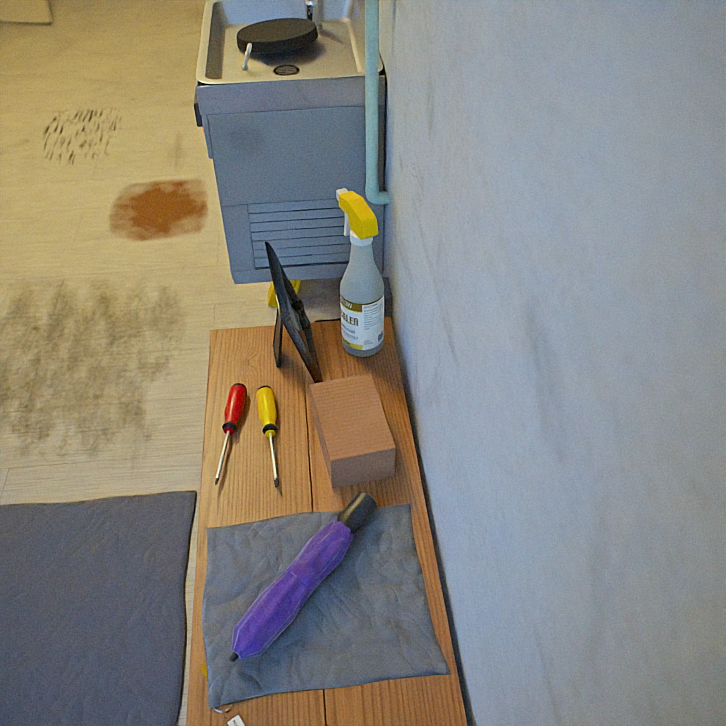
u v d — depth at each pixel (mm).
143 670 1426
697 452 332
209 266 2312
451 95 790
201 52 1384
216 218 2493
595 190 424
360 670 972
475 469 813
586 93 426
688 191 322
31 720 1368
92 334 2103
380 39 1366
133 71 3294
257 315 2150
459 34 732
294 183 1441
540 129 511
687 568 349
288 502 1157
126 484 1741
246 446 1235
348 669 973
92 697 1395
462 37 720
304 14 1592
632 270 384
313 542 1050
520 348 601
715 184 301
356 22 1536
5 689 1407
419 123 1007
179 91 3152
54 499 1714
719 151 296
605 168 408
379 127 1378
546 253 518
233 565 1081
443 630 1010
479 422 775
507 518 687
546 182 507
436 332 999
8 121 2987
